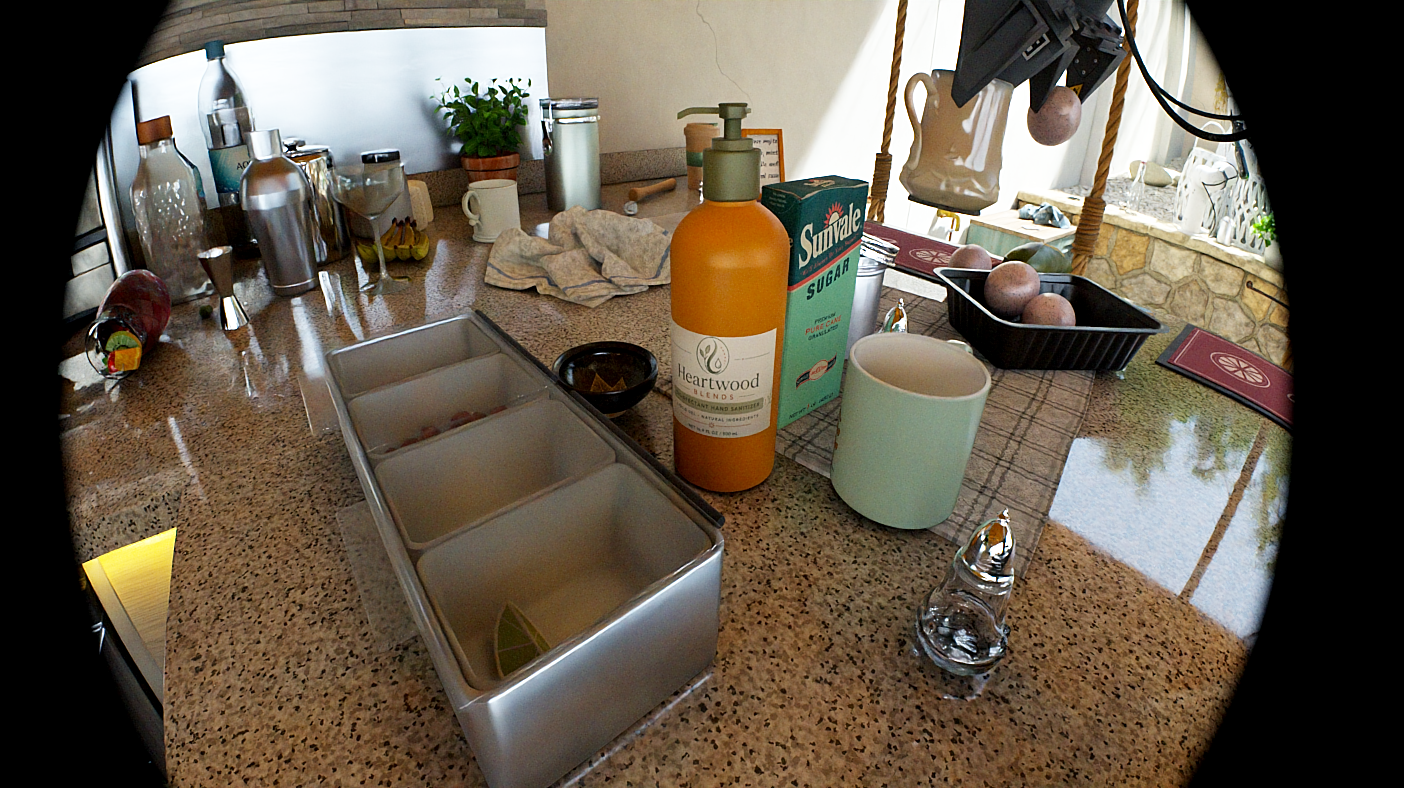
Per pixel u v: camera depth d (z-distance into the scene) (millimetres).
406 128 1113
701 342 347
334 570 325
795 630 299
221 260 606
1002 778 227
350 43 989
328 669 268
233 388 513
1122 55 504
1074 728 243
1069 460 432
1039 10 387
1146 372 572
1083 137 3349
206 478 394
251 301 720
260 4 855
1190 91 5131
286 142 792
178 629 277
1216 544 342
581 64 1294
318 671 267
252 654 271
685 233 334
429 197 1070
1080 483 406
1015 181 2914
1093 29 472
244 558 328
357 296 729
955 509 376
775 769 236
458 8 1068
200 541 337
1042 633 292
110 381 524
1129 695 254
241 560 327
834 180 415
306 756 229
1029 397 511
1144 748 229
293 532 351
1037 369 558
